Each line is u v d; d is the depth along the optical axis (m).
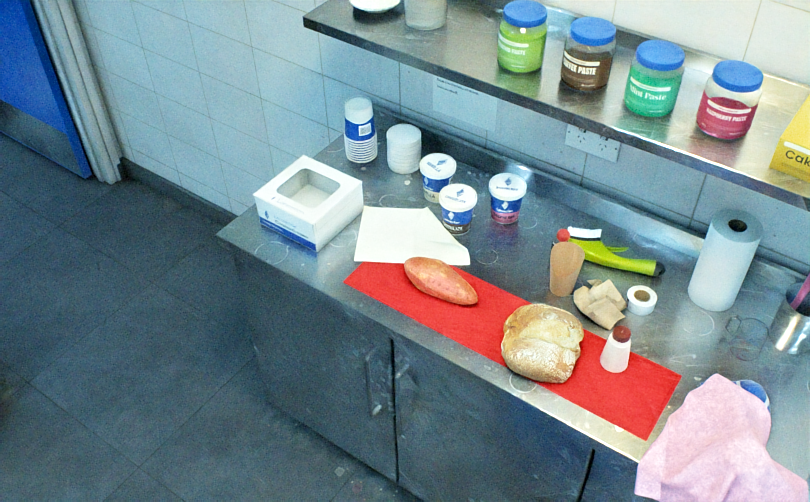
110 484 2.540
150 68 3.020
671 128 1.554
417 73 2.217
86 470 2.576
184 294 3.131
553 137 2.070
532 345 1.692
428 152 2.319
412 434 2.143
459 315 1.863
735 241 1.711
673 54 1.515
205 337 2.973
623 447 1.609
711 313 1.865
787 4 1.525
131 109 3.298
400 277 1.954
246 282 2.178
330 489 2.523
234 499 2.501
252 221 2.107
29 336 2.982
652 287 1.925
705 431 1.601
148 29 2.869
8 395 2.788
